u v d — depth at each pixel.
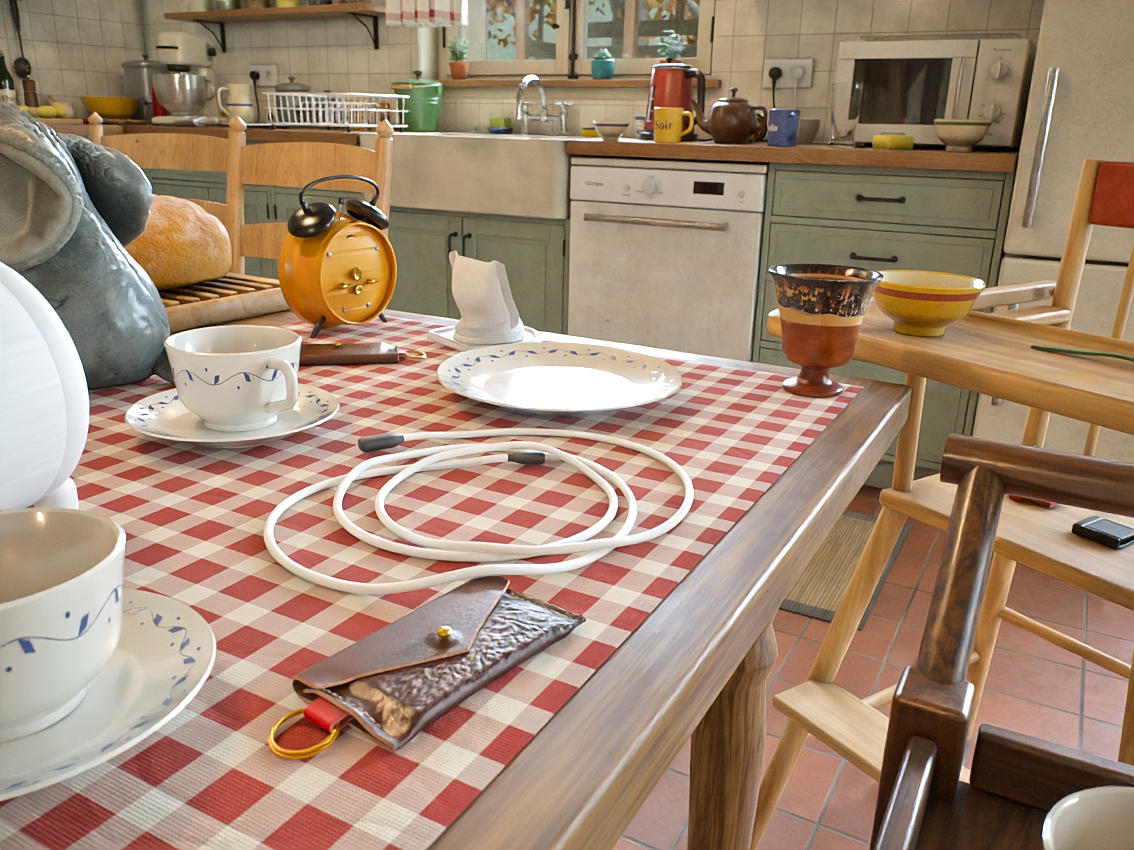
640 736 0.337
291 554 0.467
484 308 0.861
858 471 0.637
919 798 0.367
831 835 1.316
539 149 2.727
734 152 2.457
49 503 0.492
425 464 0.574
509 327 0.879
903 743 0.410
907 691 0.409
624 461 0.605
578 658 0.382
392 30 3.595
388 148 1.445
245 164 1.617
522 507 0.530
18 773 0.295
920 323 0.890
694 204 2.566
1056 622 1.900
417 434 0.624
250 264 3.505
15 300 0.450
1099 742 1.529
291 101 3.712
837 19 2.809
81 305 0.690
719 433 0.664
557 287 2.872
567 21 3.336
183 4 4.091
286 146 1.584
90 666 0.314
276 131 3.219
